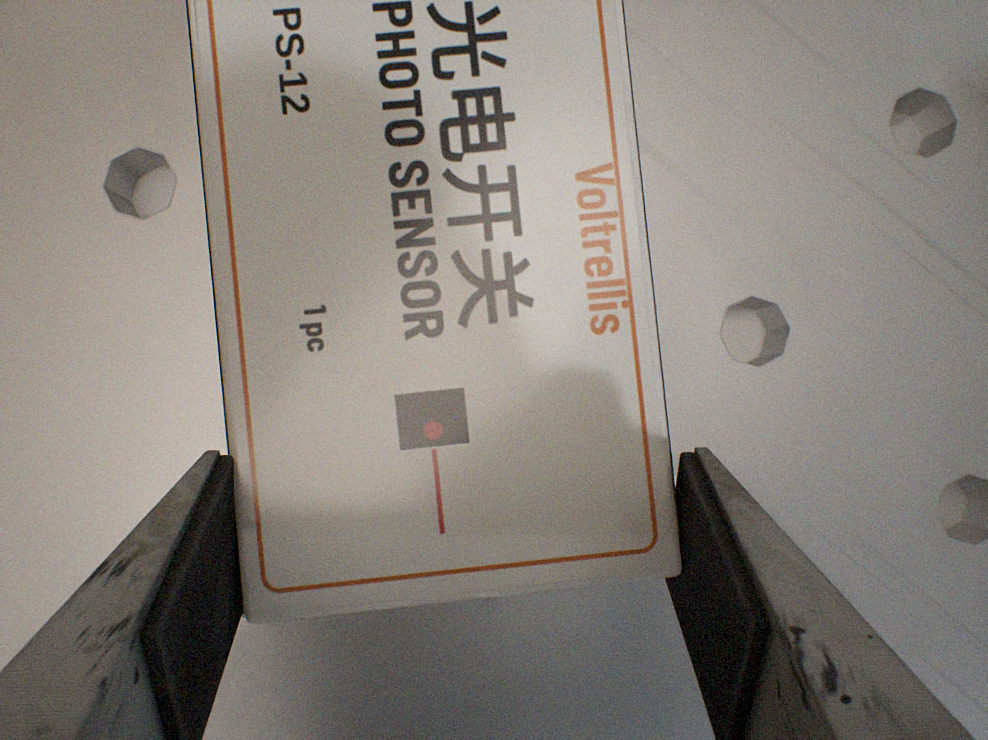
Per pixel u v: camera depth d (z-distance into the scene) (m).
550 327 0.112
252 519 0.110
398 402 0.111
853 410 0.150
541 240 0.112
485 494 0.111
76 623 0.081
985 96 0.152
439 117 0.112
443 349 0.111
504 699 0.146
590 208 0.112
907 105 0.160
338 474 0.110
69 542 0.145
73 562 0.144
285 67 0.112
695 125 0.150
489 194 0.112
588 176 0.112
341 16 0.112
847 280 0.150
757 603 0.088
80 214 0.146
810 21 0.152
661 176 0.150
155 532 0.094
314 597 0.110
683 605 0.112
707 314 0.149
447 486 0.111
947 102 0.152
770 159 0.151
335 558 0.110
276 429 0.110
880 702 0.074
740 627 0.089
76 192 0.146
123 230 0.146
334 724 0.145
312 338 0.111
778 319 0.153
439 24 0.112
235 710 0.145
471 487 0.111
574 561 0.111
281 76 0.112
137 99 0.147
